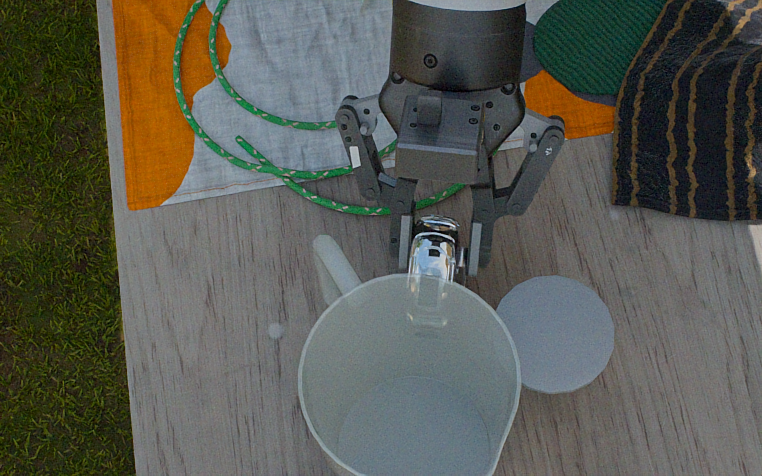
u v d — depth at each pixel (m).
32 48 1.927
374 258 0.823
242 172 0.849
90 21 1.943
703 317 0.800
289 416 0.784
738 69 0.816
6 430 1.694
